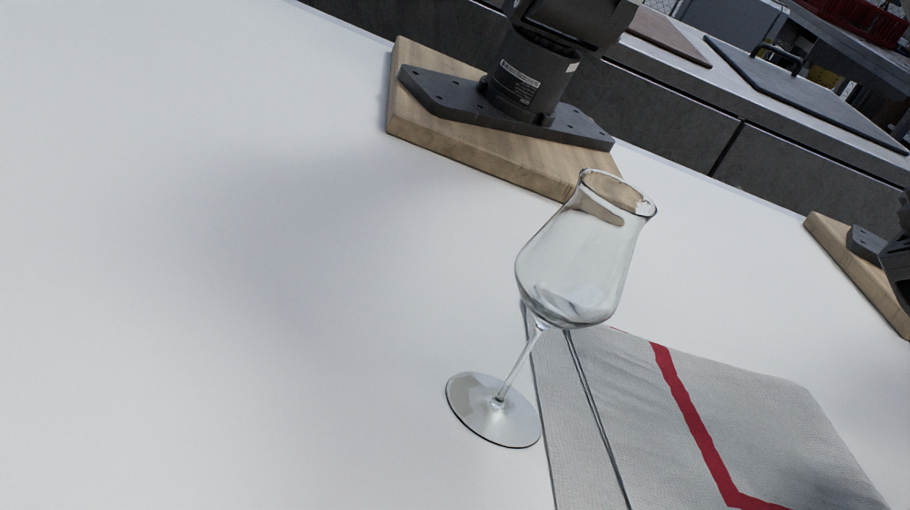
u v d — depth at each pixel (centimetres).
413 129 61.9
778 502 42.1
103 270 35.8
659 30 157.5
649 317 54.7
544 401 41.1
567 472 37.3
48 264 34.8
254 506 28.9
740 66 161.9
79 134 44.1
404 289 44.7
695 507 38.8
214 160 47.8
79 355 31.3
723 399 48.6
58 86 47.4
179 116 50.5
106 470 27.7
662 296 58.5
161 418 30.4
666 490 38.9
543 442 38.7
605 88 138.0
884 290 75.8
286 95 60.1
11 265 33.8
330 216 48.0
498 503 34.1
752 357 56.3
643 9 173.3
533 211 61.5
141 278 36.4
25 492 25.9
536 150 67.8
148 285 36.2
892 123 738.6
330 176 52.3
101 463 27.8
